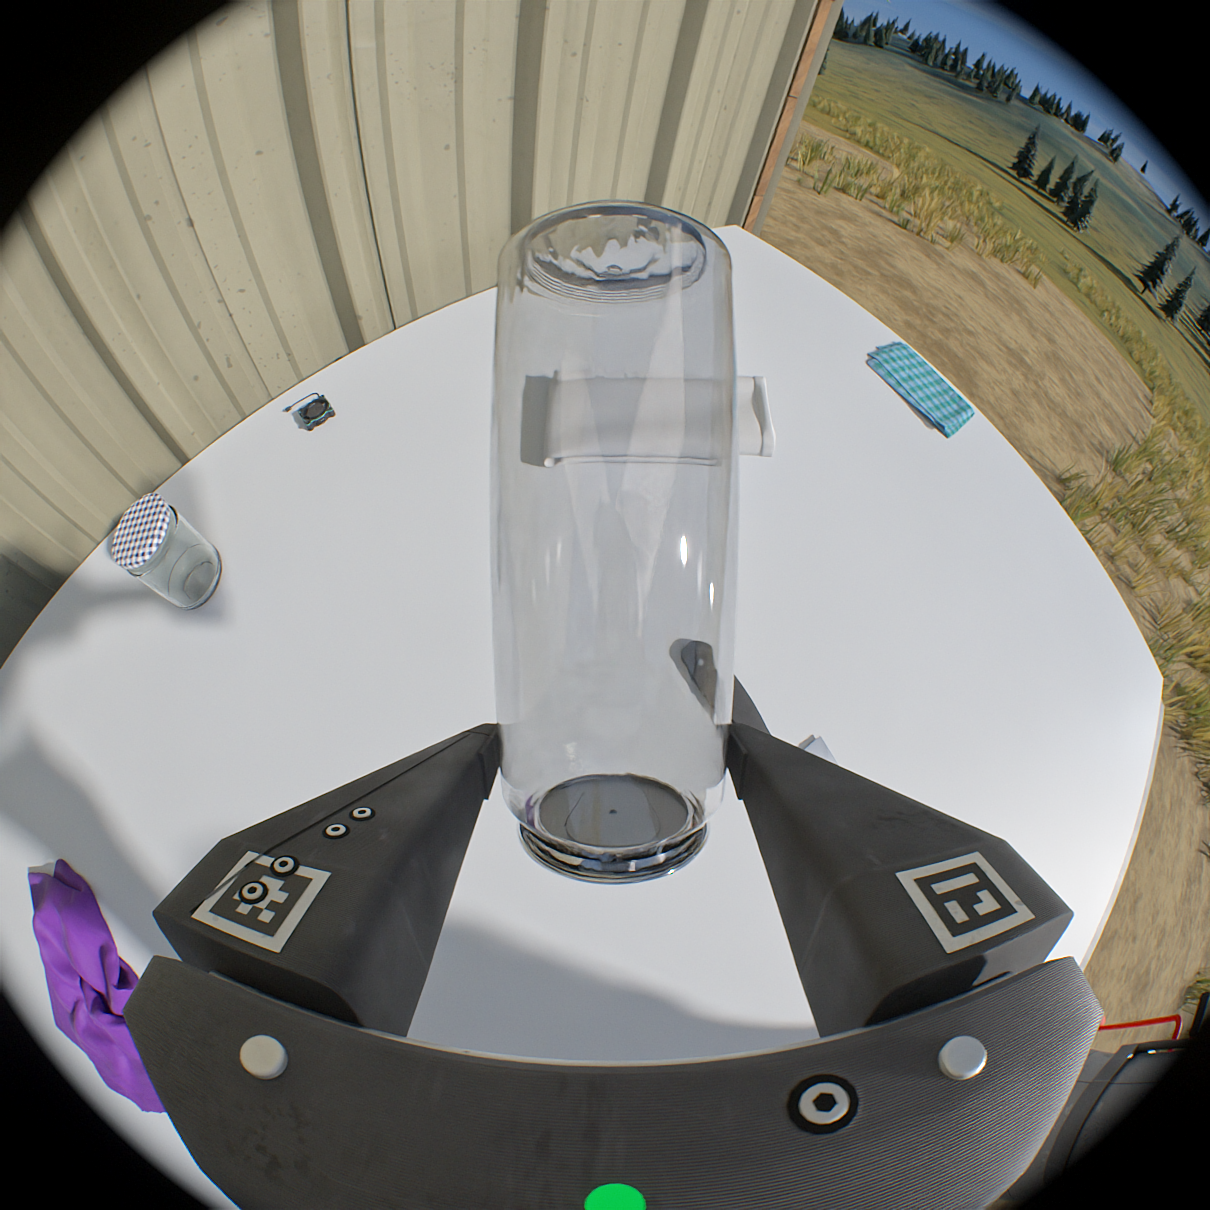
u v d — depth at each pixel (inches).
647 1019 11.82
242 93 6.84
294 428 18.13
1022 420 83.53
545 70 13.71
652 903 13.38
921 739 16.44
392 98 11.71
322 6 4.89
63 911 7.47
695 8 12.48
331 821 2.95
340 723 14.14
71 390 10.45
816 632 17.51
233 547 15.74
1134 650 20.73
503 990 11.73
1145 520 85.56
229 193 10.60
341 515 16.84
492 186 20.17
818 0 12.18
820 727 16.16
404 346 20.61
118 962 8.18
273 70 6.81
